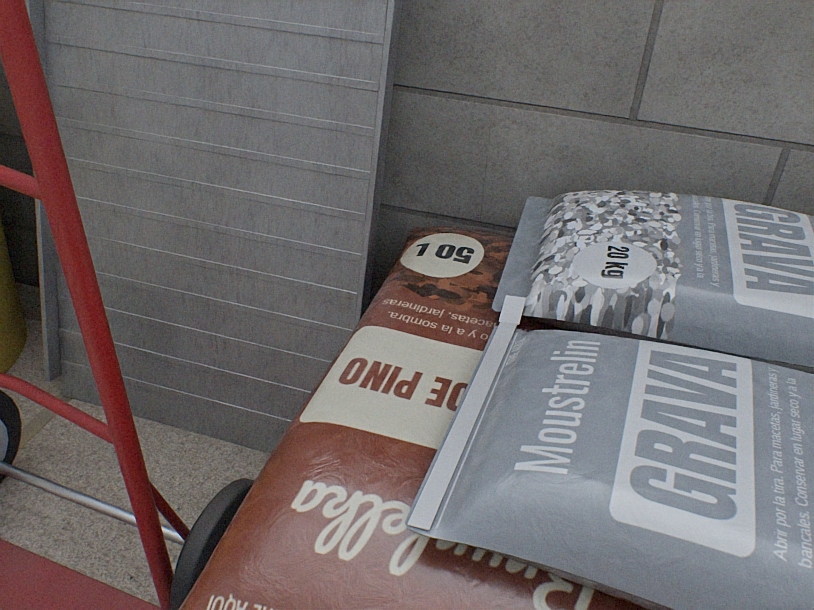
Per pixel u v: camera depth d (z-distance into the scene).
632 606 0.567
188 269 1.148
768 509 0.513
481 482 0.561
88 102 1.108
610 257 0.790
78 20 1.071
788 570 0.481
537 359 0.670
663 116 0.983
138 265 1.173
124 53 1.063
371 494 0.619
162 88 1.066
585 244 0.818
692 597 0.502
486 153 1.090
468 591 0.564
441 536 0.553
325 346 1.121
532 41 0.981
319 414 0.696
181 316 1.179
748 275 0.760
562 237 0.847
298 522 0.608
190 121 1.069
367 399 0.708
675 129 0.987
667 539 0.503
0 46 0.510
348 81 0.982
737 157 0.983
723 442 0.565
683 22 0.913
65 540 1.063
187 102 1.059
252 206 1.083
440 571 0.573
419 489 0.590
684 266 0.773
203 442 1.229
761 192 0.998
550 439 0.572
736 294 0.738
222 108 1.046
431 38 1.021
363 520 0.602
